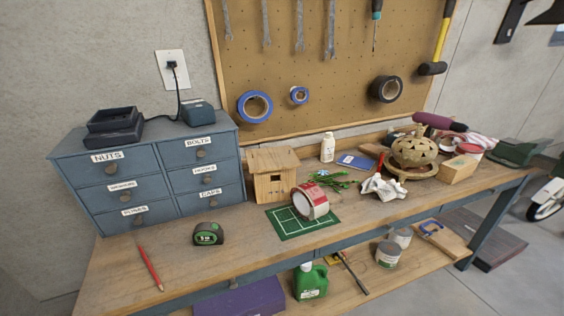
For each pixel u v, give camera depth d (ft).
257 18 2.231
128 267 1.862
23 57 1.847
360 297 3.562
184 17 2.088
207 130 2.004
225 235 2.126
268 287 3.359
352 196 2.568
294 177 2.400
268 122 2.832
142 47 2.087
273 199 2.503
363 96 3.154
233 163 2.229
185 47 2.205
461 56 3.544
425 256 4.162
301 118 2.973
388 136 3.528
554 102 5.291
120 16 1.932
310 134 3.251
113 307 1.593
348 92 3.034
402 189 2.572
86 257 2.947
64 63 1.952
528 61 4.198
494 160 3.108
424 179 2.815
